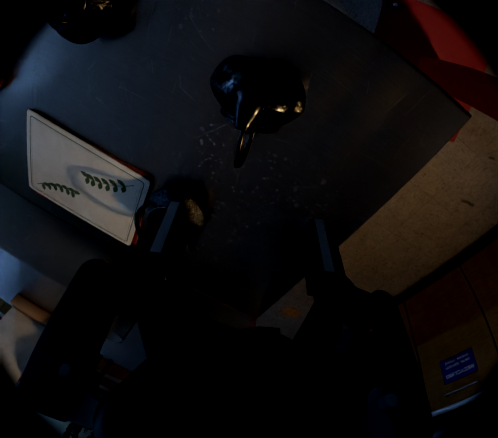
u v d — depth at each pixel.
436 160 1.185
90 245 0.605
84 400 0.071
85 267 0.097
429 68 0.850
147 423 0.065
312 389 0.072
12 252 0.496
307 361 0.080
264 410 0.065
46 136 0.450
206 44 0.321
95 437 0.061
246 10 0.288
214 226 0.515
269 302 0.632
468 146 1.106
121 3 0.302
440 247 1.480
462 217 1.330
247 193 0.451
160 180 0.472
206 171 0.441
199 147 0.416
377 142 0.354
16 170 0.538
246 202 0.463
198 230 0.472
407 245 1.523
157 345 0.076
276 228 0.486
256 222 0.487
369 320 0.105
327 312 0.097
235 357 0.082
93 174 0.484
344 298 0.102
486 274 1.212
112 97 0.390
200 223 0.464
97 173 0.481
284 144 0.385
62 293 0.537
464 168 1.172
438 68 0.783
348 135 0.357
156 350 0.075
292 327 2.313
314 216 0.452
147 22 0.314
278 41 0.304
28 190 0.571
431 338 1.342
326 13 0.274
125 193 0.497
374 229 1.504
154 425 0.065
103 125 0.425
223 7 0.290
